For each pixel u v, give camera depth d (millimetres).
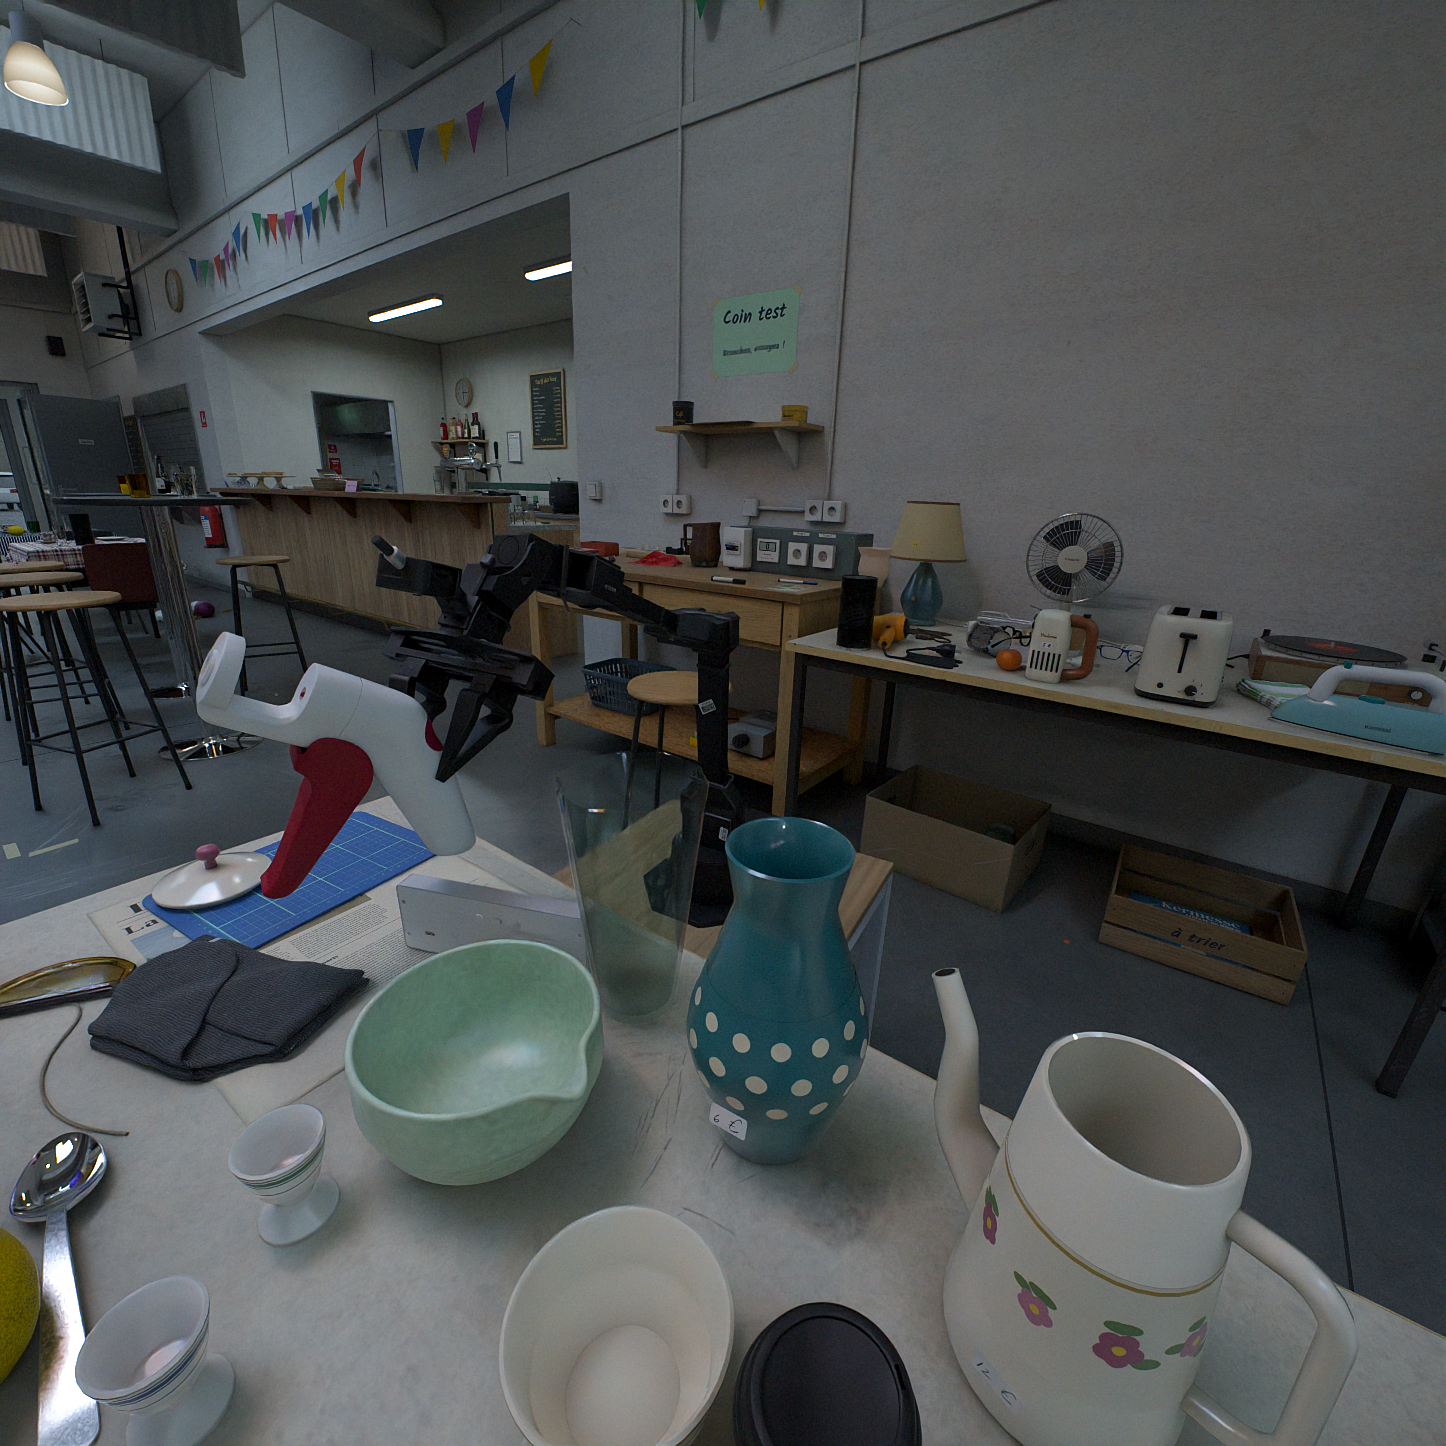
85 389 8446
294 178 4358
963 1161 342
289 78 4123
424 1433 279
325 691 449
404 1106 412
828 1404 217
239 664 407
